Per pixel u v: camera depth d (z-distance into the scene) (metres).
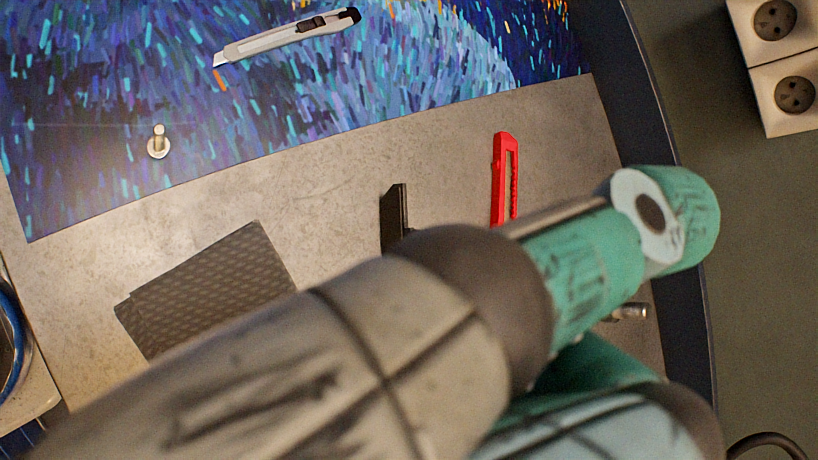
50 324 0.227
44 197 0.229
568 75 0.503
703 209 0.081
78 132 0.243
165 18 0.277
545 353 0.053
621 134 0.533
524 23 0.471
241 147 0.304
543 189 0.463
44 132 0.230
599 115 0.534
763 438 0.262
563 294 0.057
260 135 0.312
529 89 0.467
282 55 0.324
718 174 0.470
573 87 0.511
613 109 0.529
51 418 0.716
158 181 0.272
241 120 0.305
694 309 0.519
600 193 0.076
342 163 0.347
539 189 0.460
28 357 0.385
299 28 0.323
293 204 0.325
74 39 0.241
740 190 0.451
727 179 0.462
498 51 0.444
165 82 0.277
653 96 0.477
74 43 0.241
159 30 0.274
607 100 0.531
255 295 0.286
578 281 0.059
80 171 0.243
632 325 0.539
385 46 0.373
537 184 0.459
